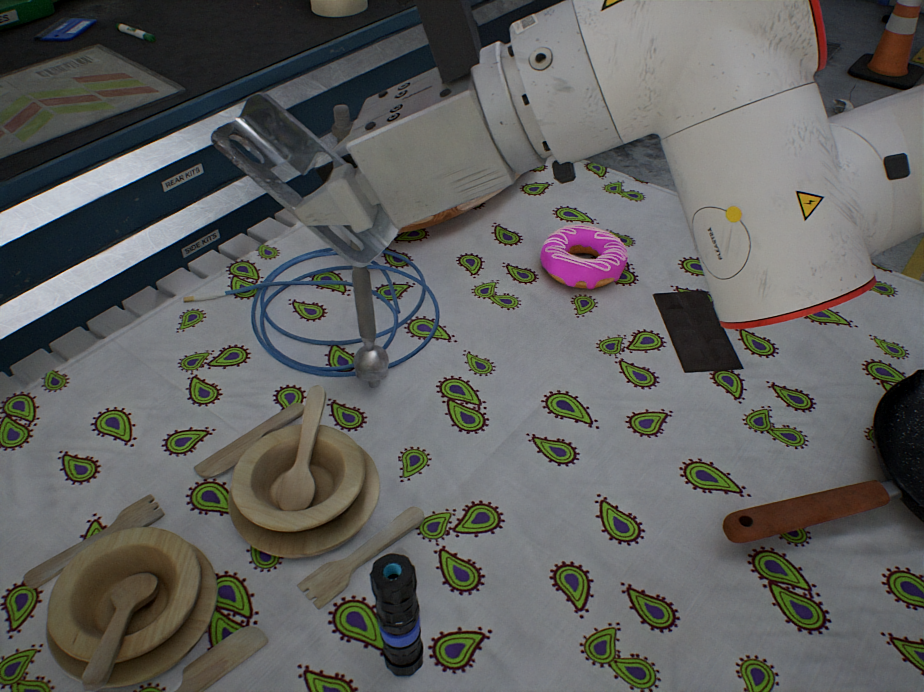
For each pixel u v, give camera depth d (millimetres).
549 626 601
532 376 808
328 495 682
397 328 864
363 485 689
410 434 751
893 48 3177
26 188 1030
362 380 806
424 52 1549
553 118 382
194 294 917
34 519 679
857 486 657
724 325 403
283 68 1289
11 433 756
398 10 1466
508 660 581
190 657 584
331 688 566
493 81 389
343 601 619
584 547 654
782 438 740
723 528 643
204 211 1261
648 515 677
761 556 644
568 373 811
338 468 686
